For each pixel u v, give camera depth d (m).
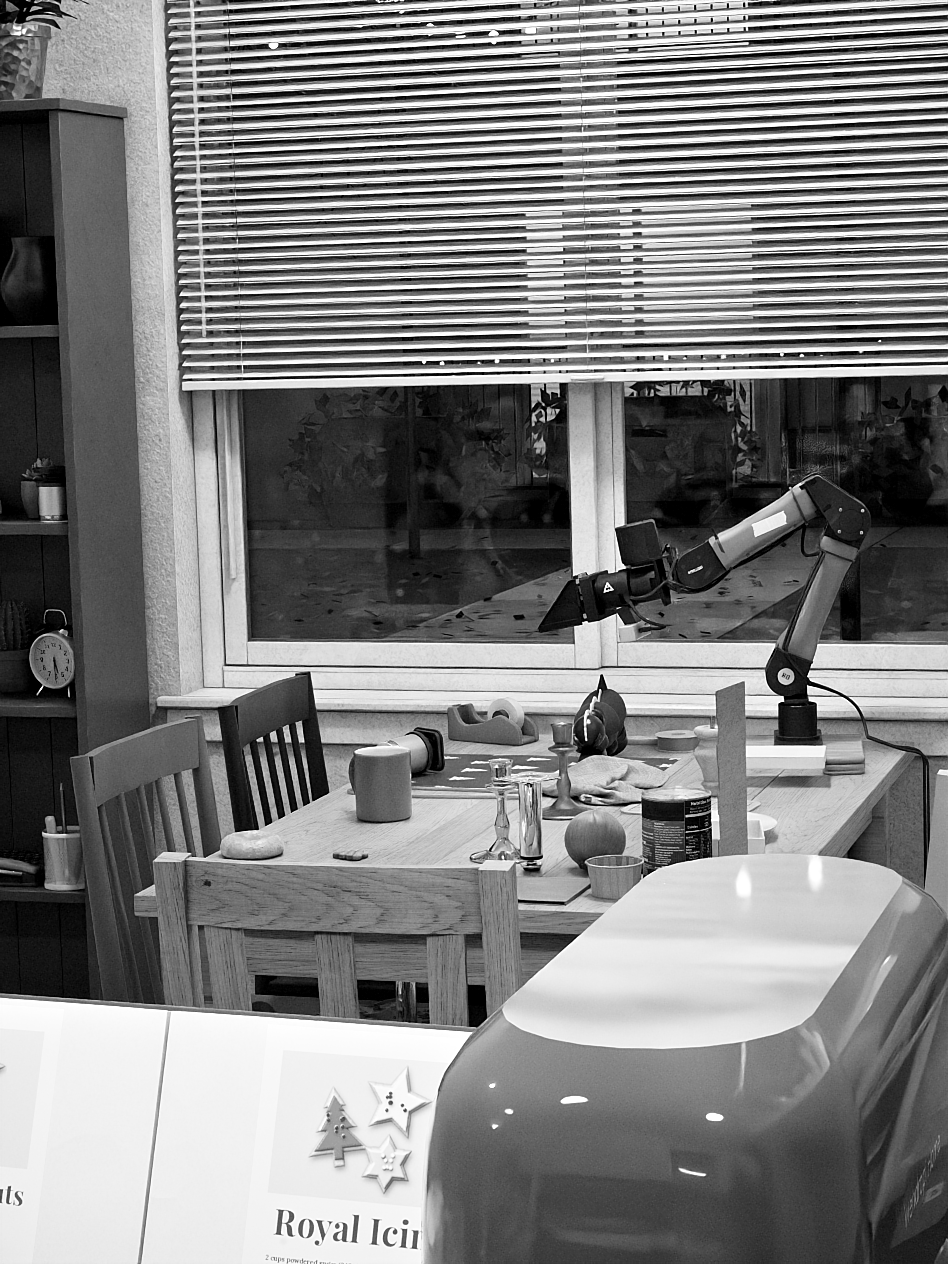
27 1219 1.248
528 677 4.762
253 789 4.830
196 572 4.913
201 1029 1.241
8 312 4.829
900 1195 0.789
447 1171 0.740
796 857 0.971
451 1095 0.749
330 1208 1.199
